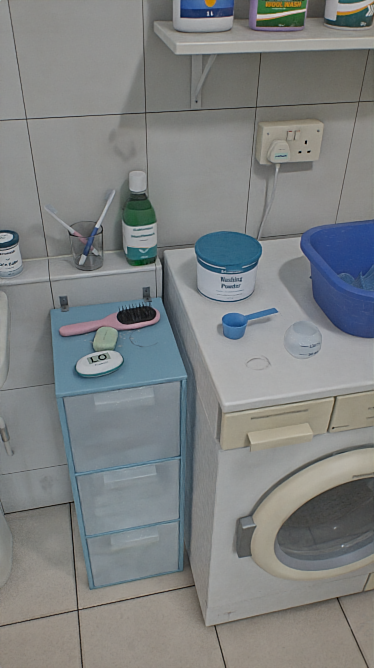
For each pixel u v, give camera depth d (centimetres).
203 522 133.2
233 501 117.5
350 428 110.3
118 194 131.8
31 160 122.7
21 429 158.2
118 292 137.9
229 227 143.7
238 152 132.1
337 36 101.9
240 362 107.2
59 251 137.2
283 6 101.7
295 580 135.3
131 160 127.6
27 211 129.4
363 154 139.7
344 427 109.7
